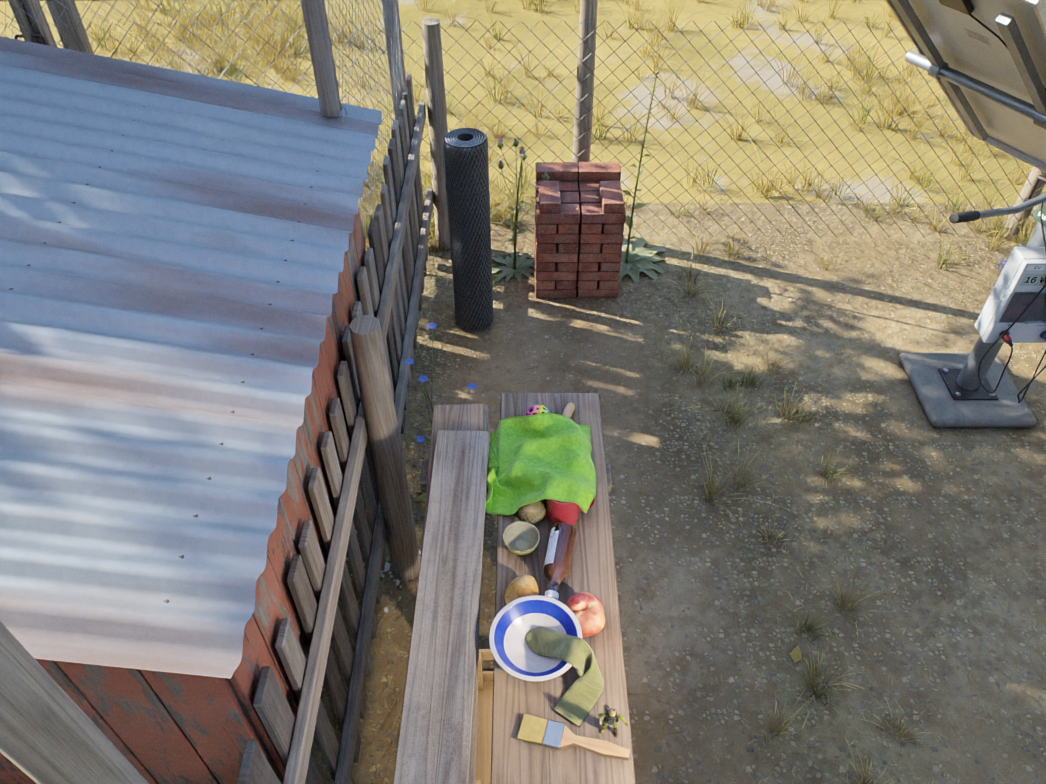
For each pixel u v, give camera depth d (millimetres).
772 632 2603
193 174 1956
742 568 2773
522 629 1764
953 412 3231
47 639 1135
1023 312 2862
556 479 1972
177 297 1641
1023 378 3433
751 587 2721
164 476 1357
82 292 1610
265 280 1760
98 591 1198
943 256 4059
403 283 3149
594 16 3407
